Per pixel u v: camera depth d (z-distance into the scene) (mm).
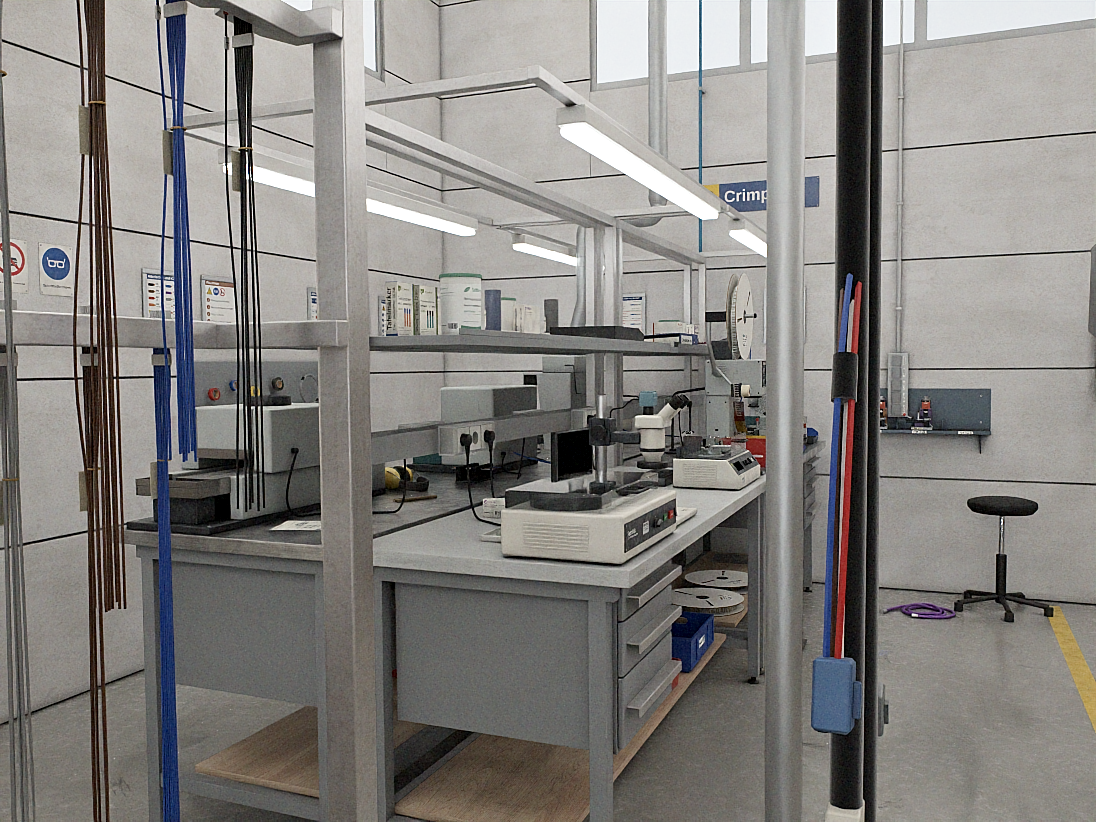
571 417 3635
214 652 2610
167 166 863
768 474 805
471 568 2186
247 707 3655
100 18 773
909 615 4911
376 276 5764
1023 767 3060
